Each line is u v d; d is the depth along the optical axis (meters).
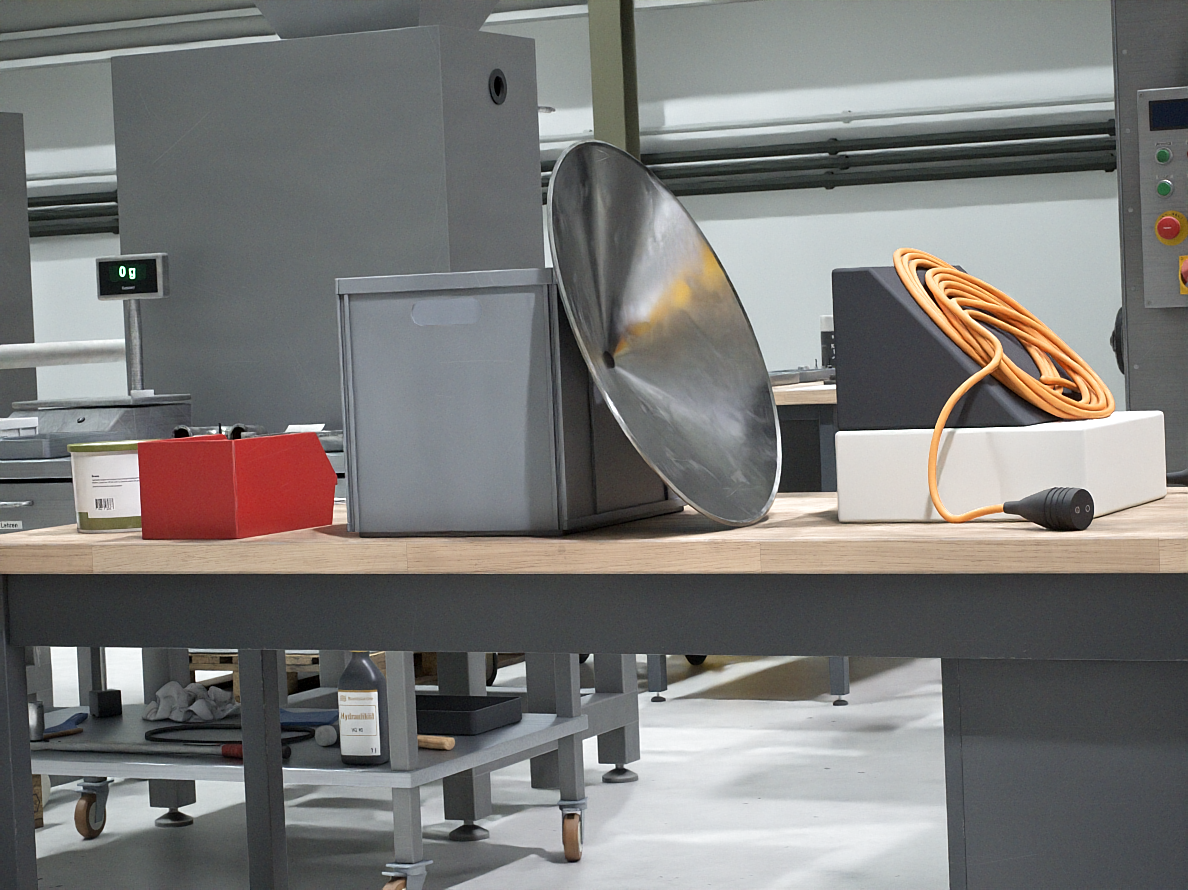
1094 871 3.243
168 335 6.647
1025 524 3.339
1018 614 3.225
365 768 5.528
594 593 3.452
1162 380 5.079
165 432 6.367
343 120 6.412
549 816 6.655
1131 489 3.512
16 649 3.844
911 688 8.564
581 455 3.511
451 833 6.412
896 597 3.286
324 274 6.457
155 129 6.629
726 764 7.297
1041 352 3.654
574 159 3.491
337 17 6.920
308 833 6.570
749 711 8.232
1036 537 3.163
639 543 3.369
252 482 3.689
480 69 6.462
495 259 6.509
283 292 6.506
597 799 6.858
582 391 3.517
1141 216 4.996
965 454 3.400
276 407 6.532
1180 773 3.193
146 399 6.287
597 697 7.008
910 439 3.428
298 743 5.898
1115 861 3.231
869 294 3.450
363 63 6.381
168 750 5.808
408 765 5.468
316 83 6.436
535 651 3.491
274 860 4.403
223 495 3.663
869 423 3.460
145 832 6.676
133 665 10.044
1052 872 3.264
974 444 3.394
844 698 8.414
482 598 3.518
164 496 3.706
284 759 5.689
